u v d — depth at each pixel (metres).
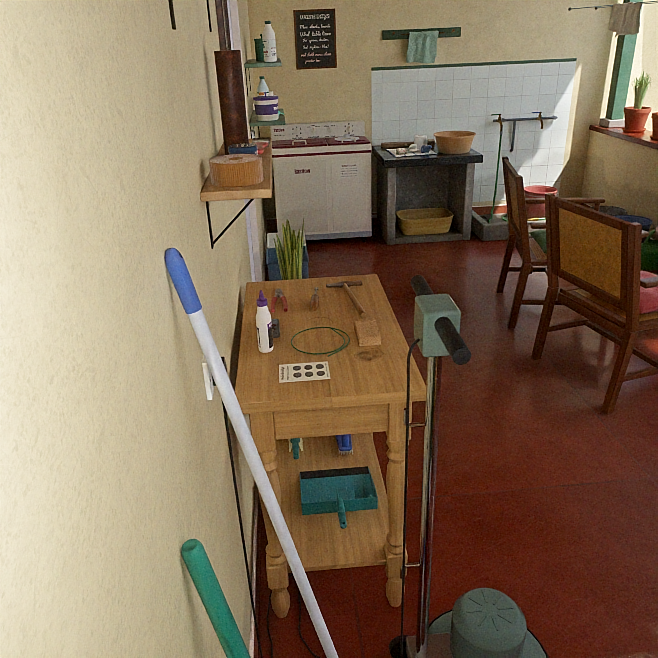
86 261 0.526
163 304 0.833
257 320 1.644
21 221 0.402
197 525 0.977
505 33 4.957
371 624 1.810
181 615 0.811
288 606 1.827
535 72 5.104
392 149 5.031
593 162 5.333
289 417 1.527
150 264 0.771
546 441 2.571
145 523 0.660
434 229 5.038
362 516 1.936
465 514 2.204
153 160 0.833
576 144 5.394
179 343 0.931
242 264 2.344
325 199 4.907
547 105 5.228
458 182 5.031
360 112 5.134
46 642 0.395
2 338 0.364
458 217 5.101
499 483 2.347
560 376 3.041
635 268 2.427
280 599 1.799
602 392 2.895
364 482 2.076
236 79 1.562
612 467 2.405
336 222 4.996
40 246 0.430
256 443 1.544
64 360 0.460
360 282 2.092
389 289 4.151
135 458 0.638
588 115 5.293
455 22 4.893
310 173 4.808
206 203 1.362
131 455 0.624
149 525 0.677
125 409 0.614
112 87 0.649
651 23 5.011
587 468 2.406
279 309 1.946
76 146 0.521
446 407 2.831
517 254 4.685
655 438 2.561
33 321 0.409
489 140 5.318
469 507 2.236
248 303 2.000
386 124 5.191
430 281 4.253
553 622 1.793
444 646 1.600
